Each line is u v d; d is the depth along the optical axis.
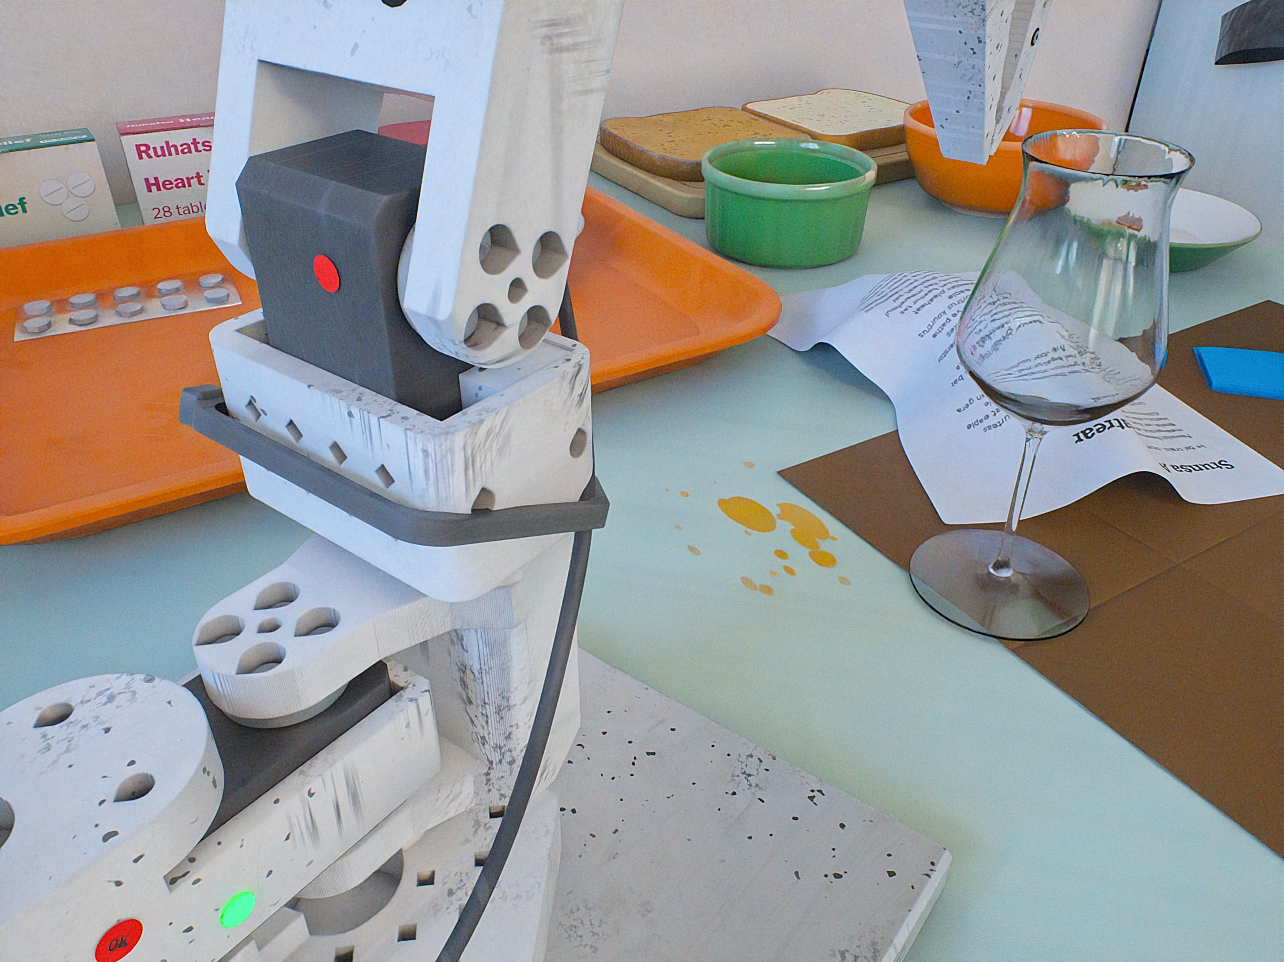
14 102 0.538
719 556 0.311
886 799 0.234
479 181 0.119
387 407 0.135
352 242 0.127
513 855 0.188
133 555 0.309
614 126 0.642
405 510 0.132
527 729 0.178
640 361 0.374
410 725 0.159
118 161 0.577
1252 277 0.506
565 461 0.151
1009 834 0.226
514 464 0.141
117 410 0.376
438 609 0.159
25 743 0.133
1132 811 0.232
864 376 0.412
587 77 0.128
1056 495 0.327
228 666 0.143
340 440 0.141
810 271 0.508
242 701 0.144
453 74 0.118
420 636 0.159
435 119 0.120
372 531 0.147
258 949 0.165
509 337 0.132
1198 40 0.937
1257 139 0.916
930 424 0.366
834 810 0.215
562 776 0.222
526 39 0.117
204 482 0.305
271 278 0.142
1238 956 0.202
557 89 0.124
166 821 0.126
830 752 0.246
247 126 0.140
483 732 0.178
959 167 0.549
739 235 0.506
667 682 0.265
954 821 0.229
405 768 0.162
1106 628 0.283
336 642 0.147
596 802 0.216
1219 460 0.358
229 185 0.144
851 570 0.306
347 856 0.167
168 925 0.132
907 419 0.376
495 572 0.146
